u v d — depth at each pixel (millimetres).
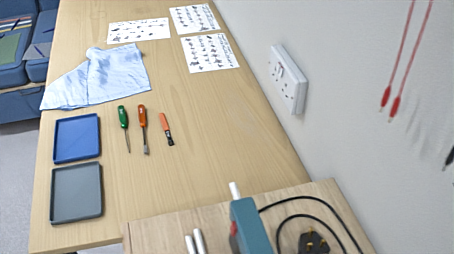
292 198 702
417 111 473
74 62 1195
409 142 499
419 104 467
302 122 853
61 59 1209
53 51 1245
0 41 1948
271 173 869
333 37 652
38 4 2281
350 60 612
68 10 1470
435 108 439
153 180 851
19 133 2045
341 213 682
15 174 1828
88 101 1044
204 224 665
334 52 659
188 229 657
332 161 738
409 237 526
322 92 732
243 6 1130
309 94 791
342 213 682
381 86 542
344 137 676
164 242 638
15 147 1965
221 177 860
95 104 1040
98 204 796
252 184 846
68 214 775
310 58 756
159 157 902
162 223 665
